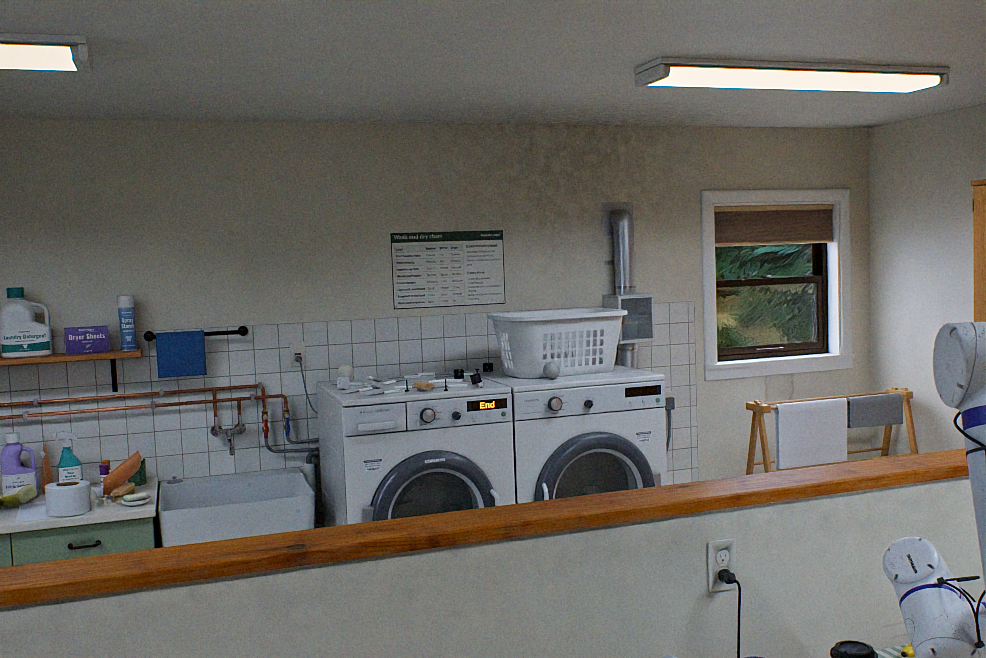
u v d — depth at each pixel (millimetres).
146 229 4084
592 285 4768
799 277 5279
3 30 2522
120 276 4061
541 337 4026
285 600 1805
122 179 4042
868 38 3010
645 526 2044
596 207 4752
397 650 1881
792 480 2201
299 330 4316
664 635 2074
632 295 4643
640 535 2041
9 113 3774
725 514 2106
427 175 4466
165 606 1736
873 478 2216
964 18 2792
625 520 2014
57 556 3504
